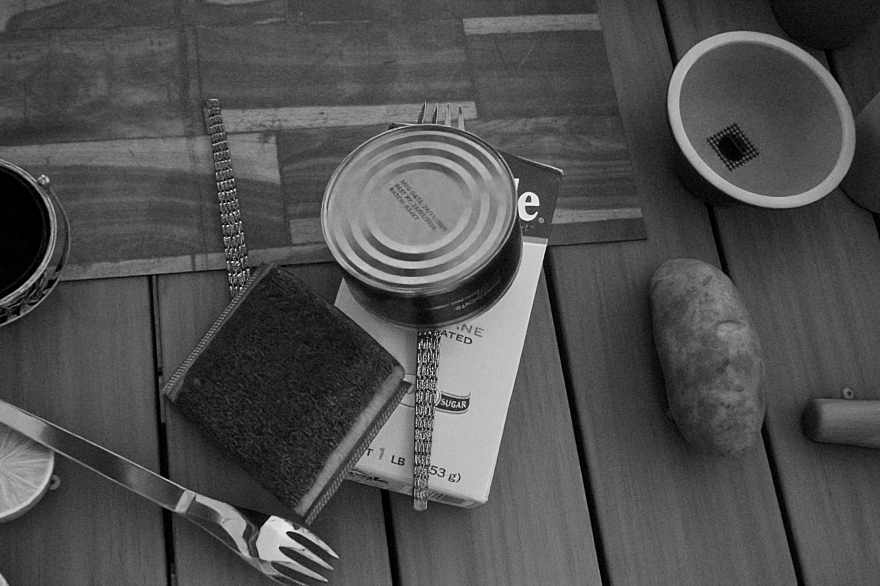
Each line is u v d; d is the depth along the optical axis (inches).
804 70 22.00
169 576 19.04
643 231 22.27
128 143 20.83
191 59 21.69
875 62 25.00
